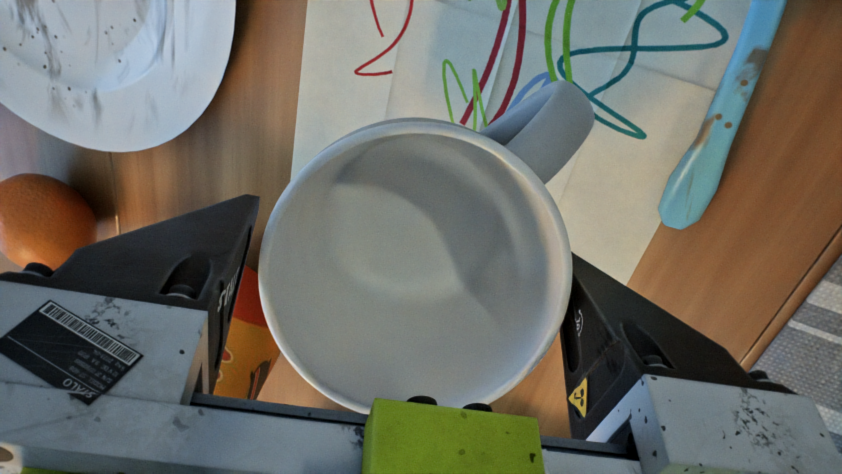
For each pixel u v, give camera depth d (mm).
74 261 126
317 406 407
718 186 244
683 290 274
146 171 341
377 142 220
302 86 280
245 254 170
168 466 97
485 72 250
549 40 235
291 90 283
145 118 305
